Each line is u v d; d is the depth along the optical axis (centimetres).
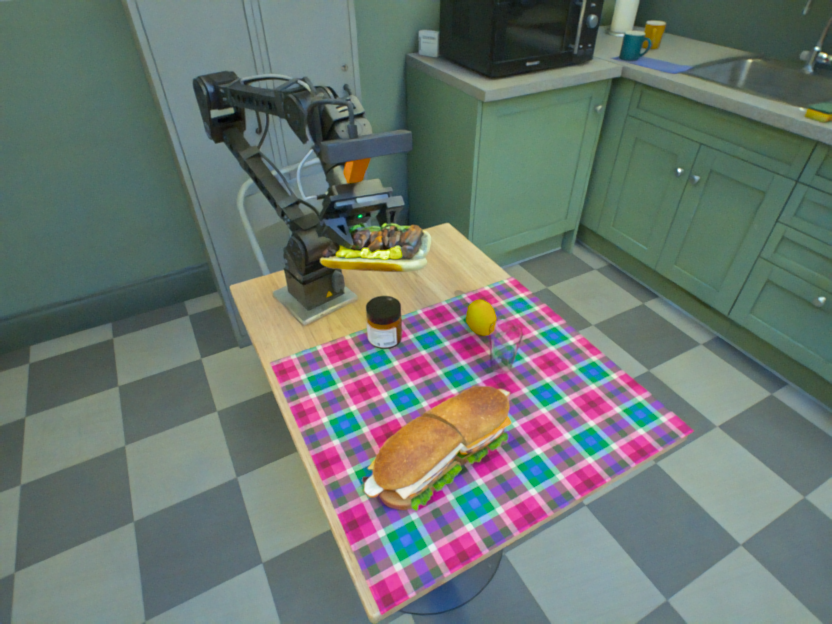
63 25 158.6
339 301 110.6
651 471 162.4
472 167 197.0
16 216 181.8
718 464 164.2
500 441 80.6
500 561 140.9
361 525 72.6
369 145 66.6
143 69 175.2
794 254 169.4
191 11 134.1
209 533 147.4
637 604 132.2
